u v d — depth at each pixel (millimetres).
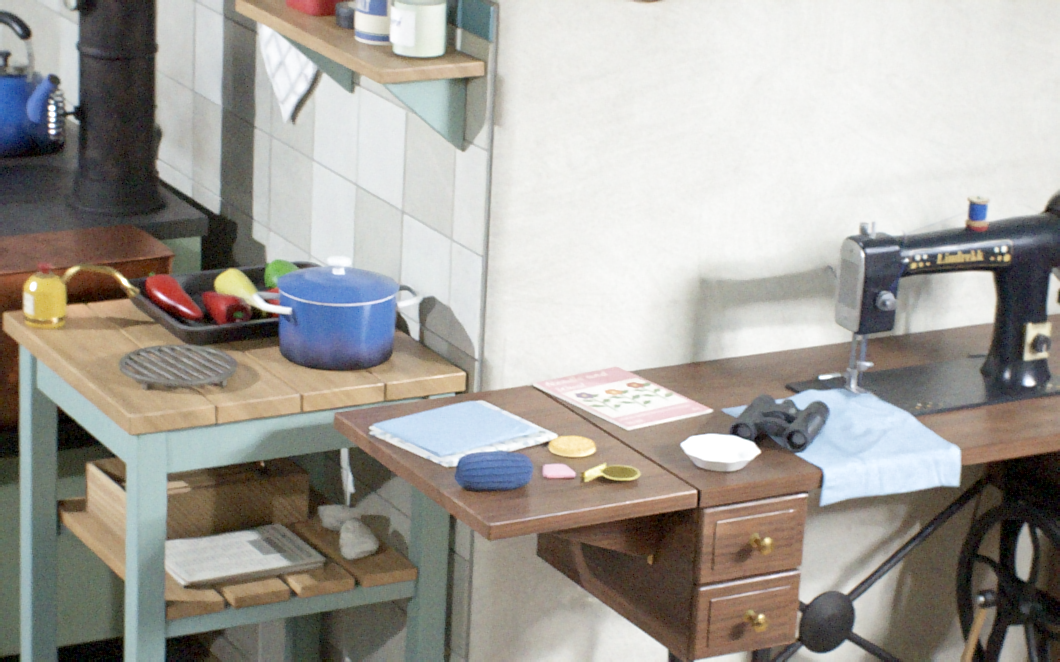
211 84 5063
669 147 4389
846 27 4474
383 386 4315
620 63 4308
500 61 4231
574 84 4282
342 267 4373
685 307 4485
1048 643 4680
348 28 4384
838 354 4558
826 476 4093
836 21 4463
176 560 4403
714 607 4078
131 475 4209
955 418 4315
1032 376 4453
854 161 4553
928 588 4871
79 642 5026
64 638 5010
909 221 4636
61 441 4683
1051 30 4657
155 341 4436
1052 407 4379
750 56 4409
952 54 4581
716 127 4417
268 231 4935
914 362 4540
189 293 4633
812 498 4705
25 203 4923
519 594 4495
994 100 4645
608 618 4586
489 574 4460
